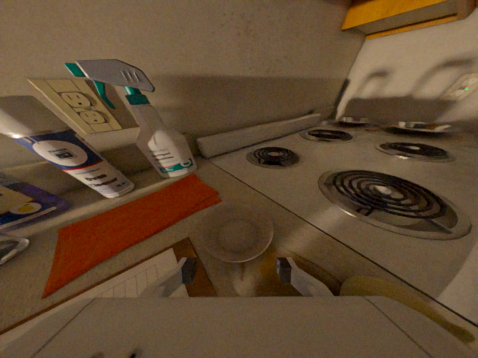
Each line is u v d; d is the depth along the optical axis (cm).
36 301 14.7
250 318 6.5
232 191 29.7
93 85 25.2
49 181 28.7
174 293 14.6
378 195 25.2
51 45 20.4
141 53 26.2
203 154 43.9
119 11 22.0
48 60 21.1
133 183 32.5
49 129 18.2
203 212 24.8
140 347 5.4
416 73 60.0
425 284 14.8
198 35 29.3
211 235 19.1
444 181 30.2
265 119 58.7
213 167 39.5
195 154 46.5
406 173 33.4
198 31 28.9
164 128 27.4
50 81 22.1
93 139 29.9
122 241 19.8
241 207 21.6
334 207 24.8
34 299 14.9
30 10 18.1
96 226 22.5
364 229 20.8
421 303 10.0
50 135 18.5
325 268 16.5
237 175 35.3
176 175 35.5
